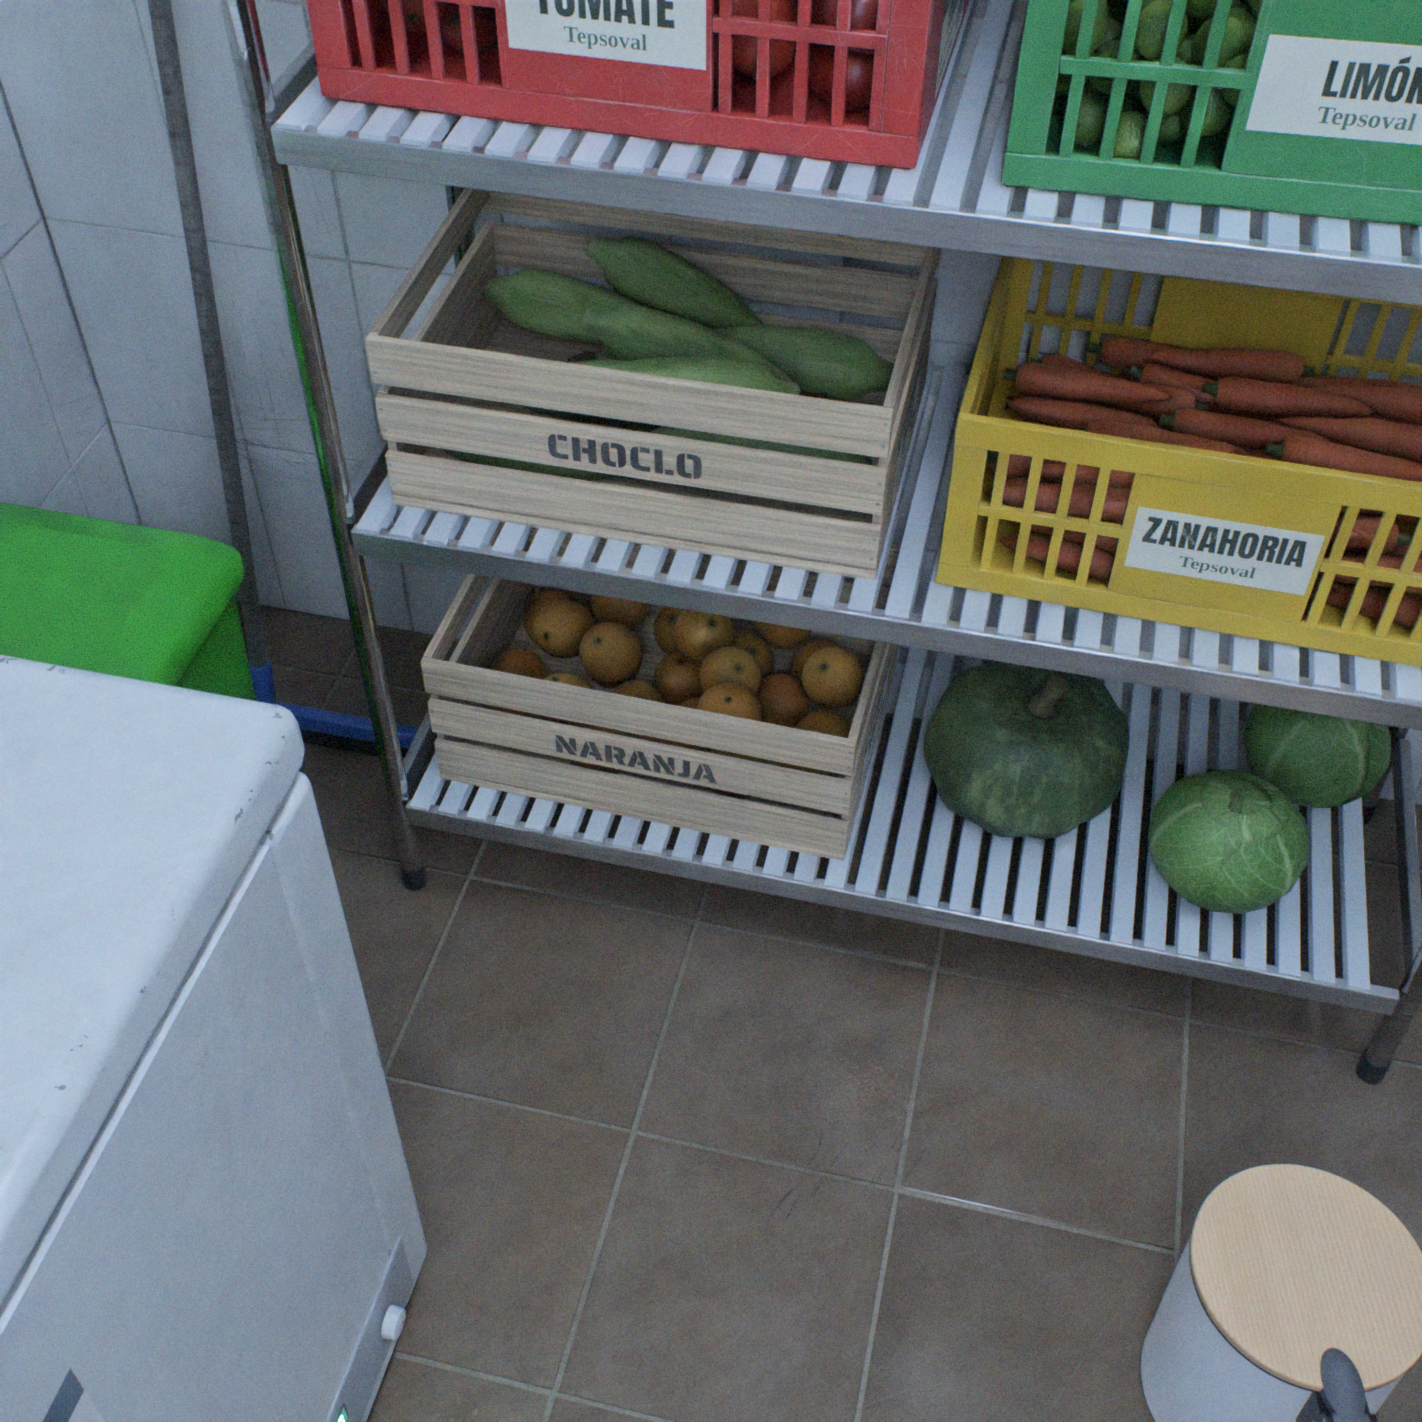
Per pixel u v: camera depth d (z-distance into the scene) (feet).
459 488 5.493
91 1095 3.118
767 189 4.302
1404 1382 5.550
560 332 5.866
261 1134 3.998
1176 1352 5.152
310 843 3.979
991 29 4.908
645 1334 5.655
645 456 5.210
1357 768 6.237
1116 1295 5.748
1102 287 5.646
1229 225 4.144
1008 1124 6.202
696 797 6.310
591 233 6.240
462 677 6.176
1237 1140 6.157
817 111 4.481
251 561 7.015
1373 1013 6.538
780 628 6.765
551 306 5.808
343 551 5.632
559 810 7.265
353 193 6.369
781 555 5.376
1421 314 5.422
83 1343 3.294
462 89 4.475
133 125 6.400
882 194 5.846
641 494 5.327
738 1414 5.471
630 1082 6.325
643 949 6.749
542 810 6.530
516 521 5.536
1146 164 4.157
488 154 4.429
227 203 6.544
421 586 7.804
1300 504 4.763
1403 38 3.823
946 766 6.253
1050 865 7.048
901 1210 5.965
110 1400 3.457
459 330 5.871
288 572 7.958
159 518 7.908
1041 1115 6.227
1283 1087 6.310
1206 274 4.175
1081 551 5.213
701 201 4.367
